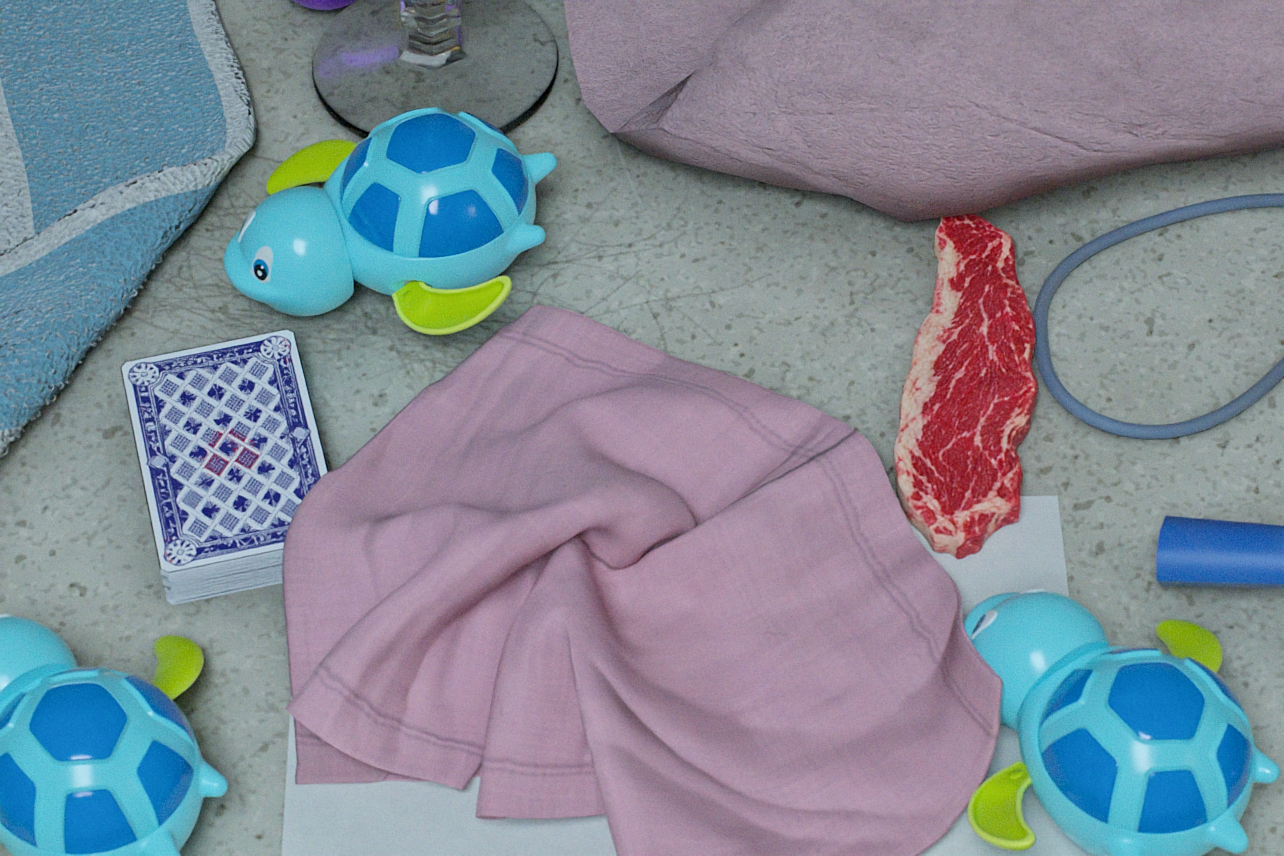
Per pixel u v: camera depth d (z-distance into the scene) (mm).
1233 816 936
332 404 1079
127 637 1019
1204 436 1069
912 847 963
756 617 1019
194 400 1059
